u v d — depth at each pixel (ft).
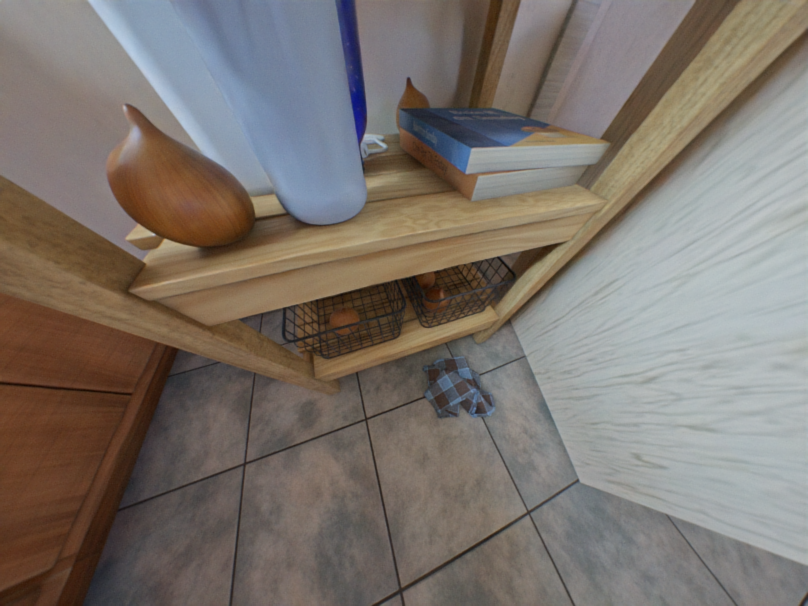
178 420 1.576
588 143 0.615
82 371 1.130
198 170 0.342
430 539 1.223
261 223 0.535
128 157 0.296
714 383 0.765
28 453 0.884
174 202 0.326
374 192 0.667
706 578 1.129
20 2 0.616
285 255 0.452
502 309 1.510
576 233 0.845
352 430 1.588
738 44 0.403
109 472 1.138
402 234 0.516
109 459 1.154
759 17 0.375
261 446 1.496
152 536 1.178
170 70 0.379
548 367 1.711
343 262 0.534
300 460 1.453
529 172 0.632
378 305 1.648
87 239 0.339
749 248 0.668
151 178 0.305
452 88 1.226
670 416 0.904
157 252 0.451
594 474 1.299
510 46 1.143
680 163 0.827
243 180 0.575
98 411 1.149
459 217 0.577
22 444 0.875
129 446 1.389
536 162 0.614
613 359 1.161
